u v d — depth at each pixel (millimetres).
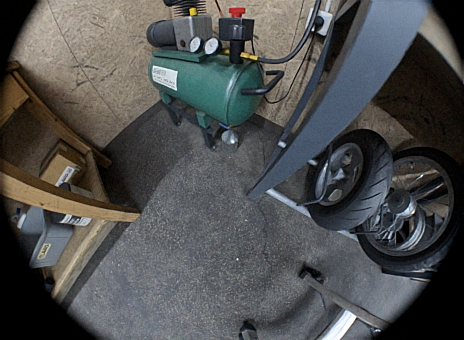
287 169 212
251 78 369
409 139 237
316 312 187
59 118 266
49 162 187
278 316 214
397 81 193
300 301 253
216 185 638
